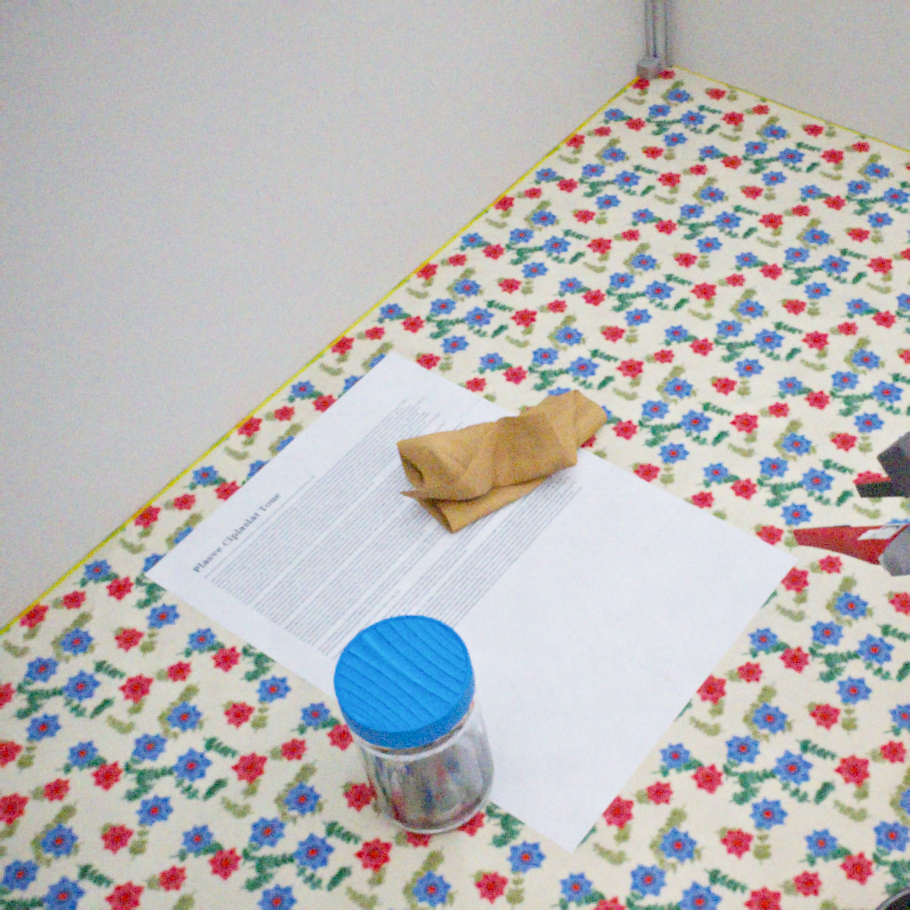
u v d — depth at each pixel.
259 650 1.106
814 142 1.486
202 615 1.129
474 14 1.294
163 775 1.039
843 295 1.336
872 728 1.041
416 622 0.940
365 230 1.295
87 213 1.026
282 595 1.139
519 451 1.178
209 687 1.086
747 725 1.047
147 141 1.043
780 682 1.069
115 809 1.023
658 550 1.153
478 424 1.217
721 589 1.125
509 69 1.373
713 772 1.023
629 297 1.346
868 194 1.429
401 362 1.302
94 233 1.039
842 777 1.017
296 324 1.270
